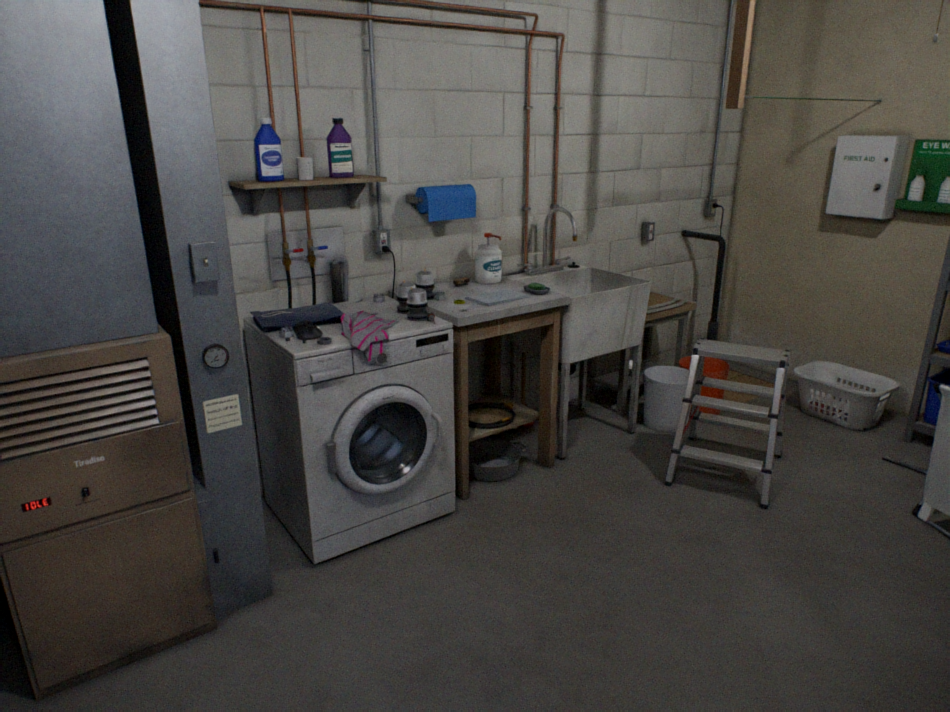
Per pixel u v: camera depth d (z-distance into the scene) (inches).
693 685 80.92
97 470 75.80
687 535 110.33
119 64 79.02
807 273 167.59
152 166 74.84
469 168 129.68
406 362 102.59
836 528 112.03
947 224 140.82
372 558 104.86
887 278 152.52
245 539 91.86
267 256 111.44
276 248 111.50
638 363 141.09
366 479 102.28
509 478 128.30
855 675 82.27
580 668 83.52
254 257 110.24
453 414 110.44
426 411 104.66
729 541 108.69
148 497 79.95
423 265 129.48
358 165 116.44
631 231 160.73
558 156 141.64
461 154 127.81
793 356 174.97
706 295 184.94
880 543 107.99
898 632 89.16
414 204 124.79
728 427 149.31
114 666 83.41
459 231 132.20
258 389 109.12
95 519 77.40
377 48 112.84
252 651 86.47
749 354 121.01
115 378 74.70
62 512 74.84
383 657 85.39
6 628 90.62
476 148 129.38
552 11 131.09
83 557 77.45
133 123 78.99
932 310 133.36
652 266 168.70
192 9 71.51
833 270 162.16
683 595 96.33
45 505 73.62
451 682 81.52
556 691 80.16
